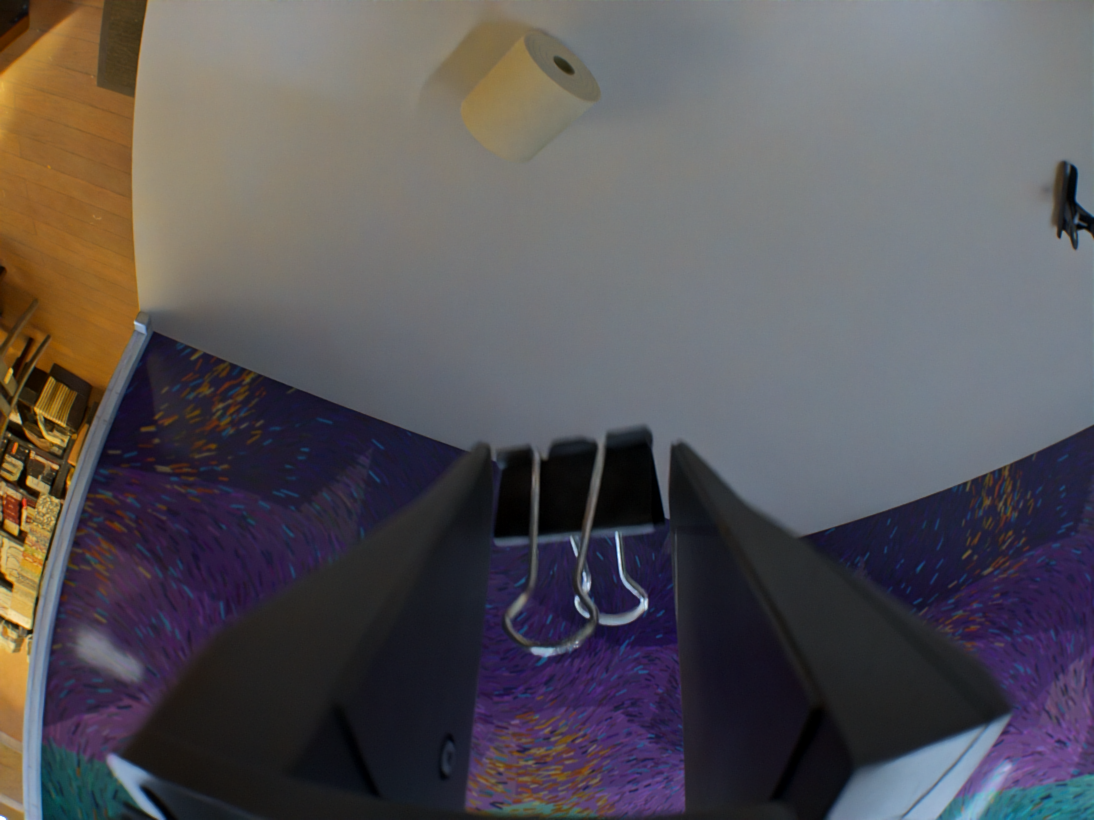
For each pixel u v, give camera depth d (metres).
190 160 0.342
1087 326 0.339
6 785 1.450
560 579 0.765
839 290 0.399
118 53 0.912
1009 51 0.172
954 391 0.489
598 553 0.818
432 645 0.068
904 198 0.303
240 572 0.539
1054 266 0.299
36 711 0.316
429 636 0.067
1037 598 0.497
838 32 0.216
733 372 0.524
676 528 0.096
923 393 0.503
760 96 0.268
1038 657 0.454
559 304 0.469
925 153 0.266
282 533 0.584
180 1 0.218
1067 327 0.352
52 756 0.312
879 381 0.498
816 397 0.542
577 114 0.259
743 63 0.252
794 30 0.224
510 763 0.613
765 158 0.308
